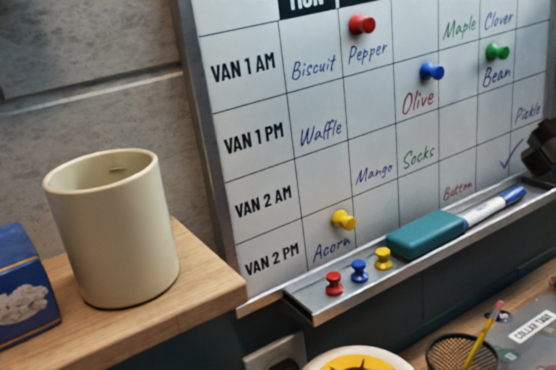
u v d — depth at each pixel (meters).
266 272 0.576
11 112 0.415
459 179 0.709
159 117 0.479
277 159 0.542
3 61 0.401
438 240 0.632
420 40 0.602
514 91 0.719
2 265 0.343
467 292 0.821
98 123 0.451
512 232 0.841
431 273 0.759
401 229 0.646
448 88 0.649
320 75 0.542
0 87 0.406
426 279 0.756
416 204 0.677
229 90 0.492
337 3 0.529
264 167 0.537
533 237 0.879
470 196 0.728
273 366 0.621
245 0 0.476
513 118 0.735
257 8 0.484
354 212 0.622
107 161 0.403
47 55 0.416
